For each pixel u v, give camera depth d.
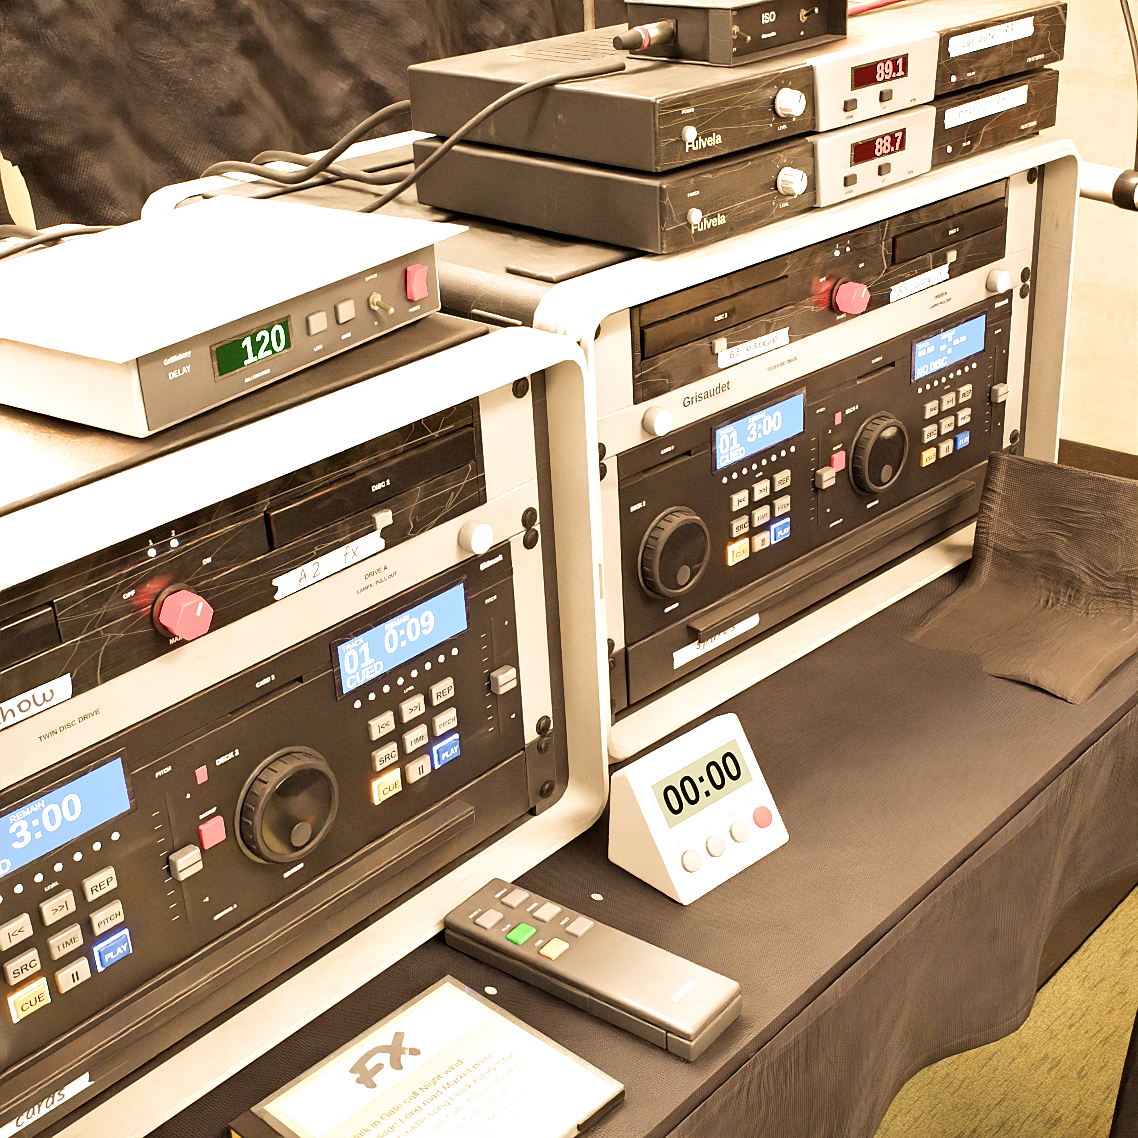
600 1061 0.832
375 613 0.851
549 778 1.000
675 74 1.019
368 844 0.896
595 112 0.989
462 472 0.871
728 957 0.898
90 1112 0.801
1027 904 1.035
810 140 1.053
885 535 1.229
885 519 1.246
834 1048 0.895
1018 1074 1.840
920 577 1.267
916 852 0.974
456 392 0.823
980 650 1.185
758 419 1.102
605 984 0.852
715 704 1.121
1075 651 1.152
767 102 1.014
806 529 1.179
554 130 1.020
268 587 0.791
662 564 1.059
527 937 0.888
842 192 1.079
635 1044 0.841
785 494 1.149
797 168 1.046
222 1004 0.841
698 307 1.031
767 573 1.168
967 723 1.098
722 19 1.020
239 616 0.783
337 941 0.909
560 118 1.012
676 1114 0.802
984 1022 1.040
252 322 0.792
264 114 1.980
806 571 1.173
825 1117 0.906
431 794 0.921
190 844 0.795
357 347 0.872
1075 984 1.967
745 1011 0.859
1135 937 2.038
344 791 0.868
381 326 0.869
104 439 0.769
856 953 0.905
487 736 0.944
